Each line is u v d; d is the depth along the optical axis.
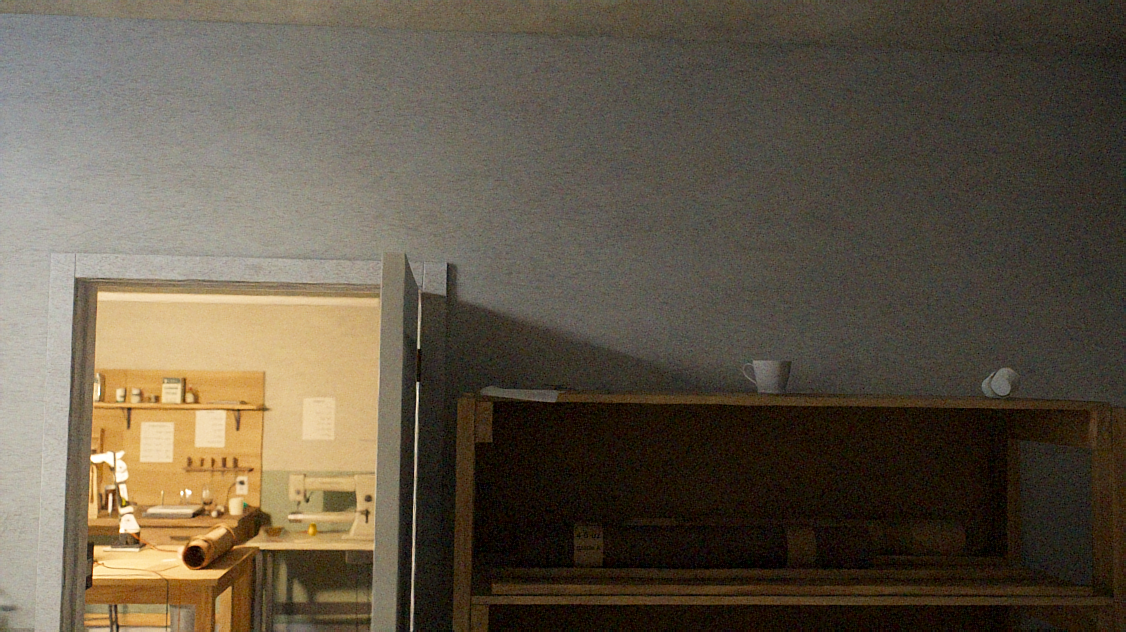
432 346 2.878
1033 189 3.038
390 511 1.974
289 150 2.893
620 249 2.943
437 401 2.871
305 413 7.216
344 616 7.163
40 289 2.826
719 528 2.604
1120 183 3.057
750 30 2.896
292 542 6.556
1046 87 3.057
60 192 2.843
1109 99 3.069
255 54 2.900
